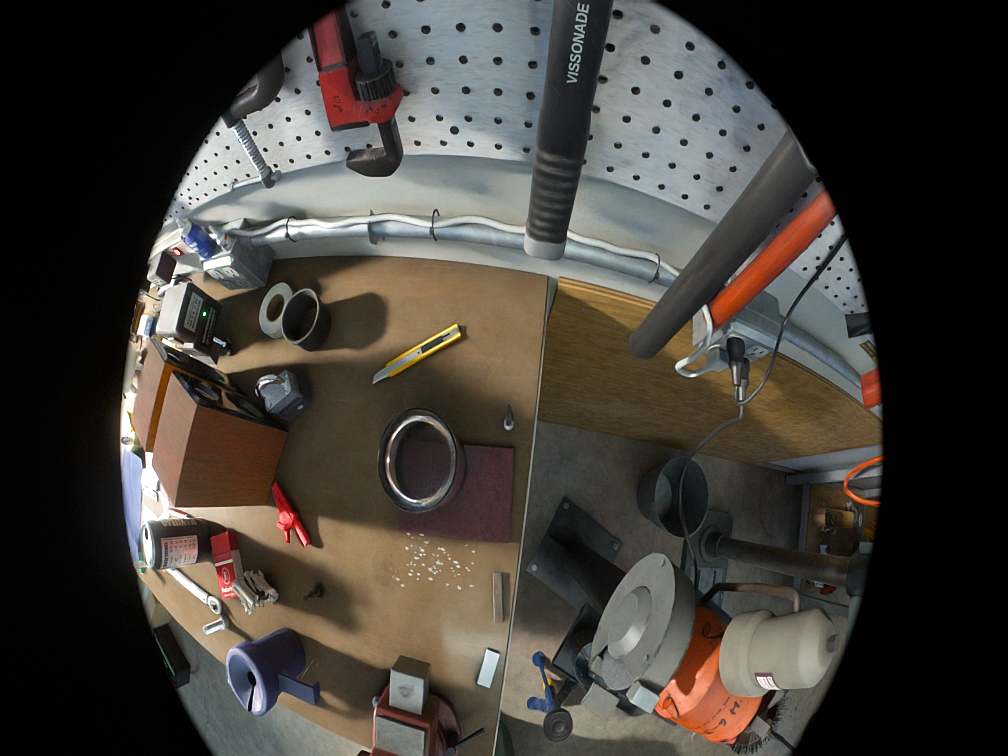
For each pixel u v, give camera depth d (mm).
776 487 1358
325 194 330
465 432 433
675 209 280
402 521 414
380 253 456
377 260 458
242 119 157
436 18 131
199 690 1237
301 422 435
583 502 1361
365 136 229
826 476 1032
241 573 408
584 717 1270
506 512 415
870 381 196
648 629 337
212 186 238
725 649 295
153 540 268
